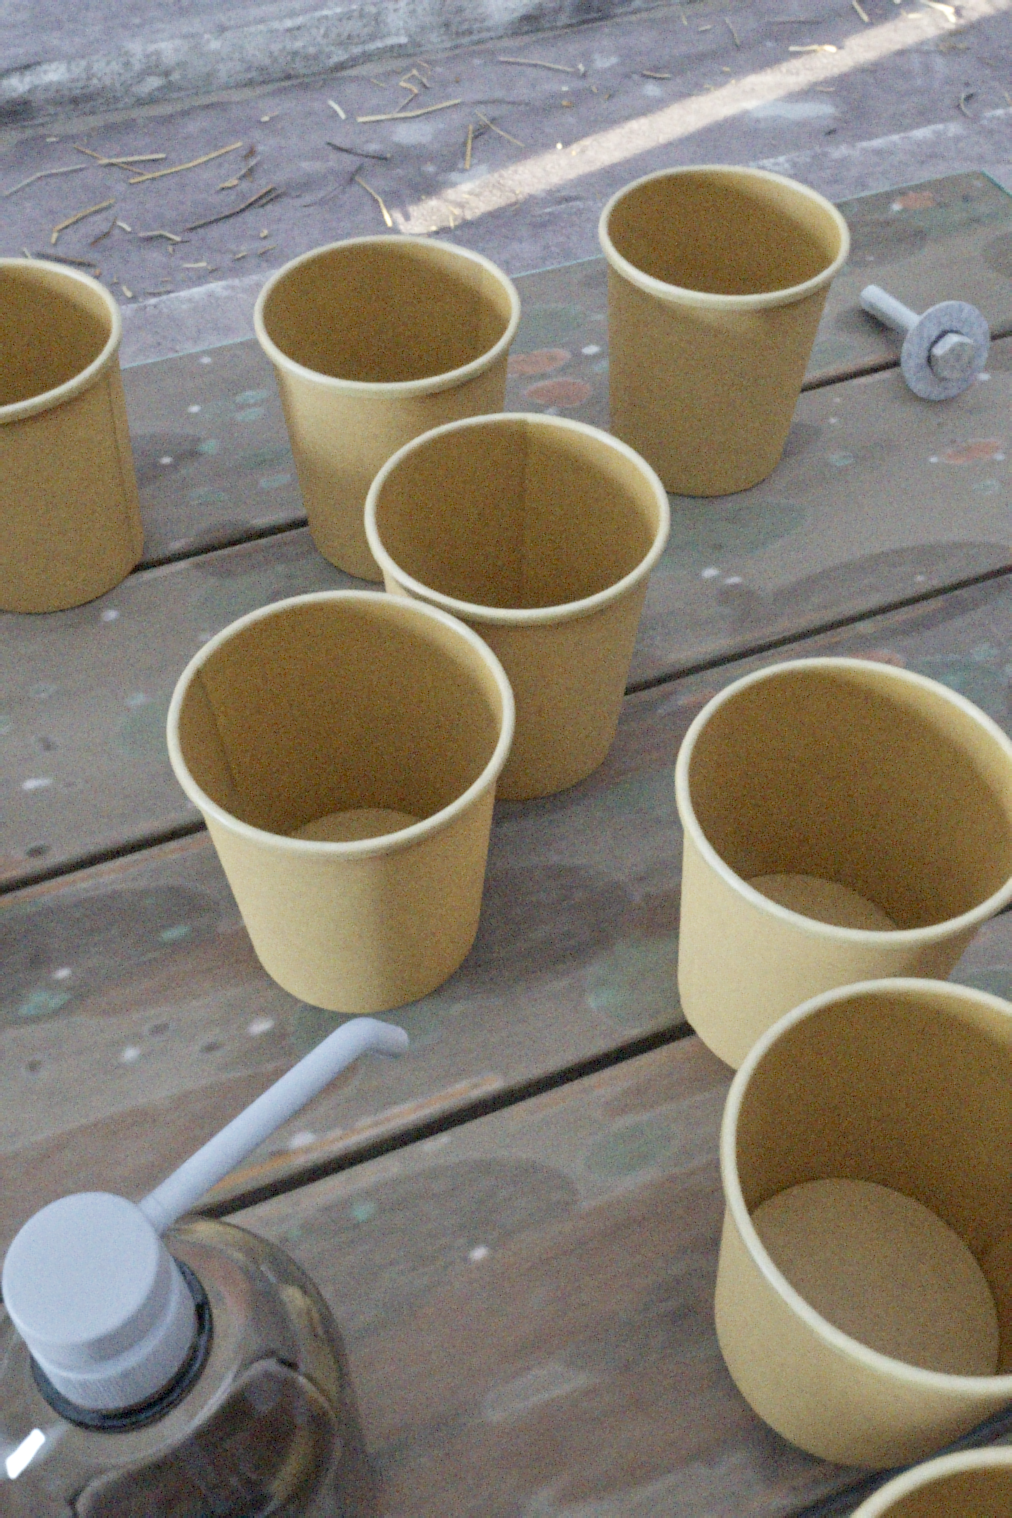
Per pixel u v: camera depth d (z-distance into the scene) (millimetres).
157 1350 250
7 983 476
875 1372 303
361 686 470
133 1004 471
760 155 1566
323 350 589
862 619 594
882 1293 406
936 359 655
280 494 631
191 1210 429
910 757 442
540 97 1643
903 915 478
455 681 451
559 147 1569
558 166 1548
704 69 1688
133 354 1224
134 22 1610
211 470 640
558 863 508
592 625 456
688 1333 407
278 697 462
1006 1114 376
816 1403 351
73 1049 461
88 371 512
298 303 566
